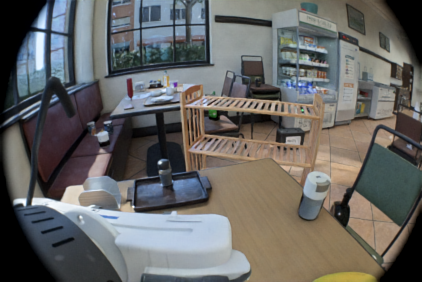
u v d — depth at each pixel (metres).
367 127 3.041
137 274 0.085
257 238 0.377
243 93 1.718
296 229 0.387
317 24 2.201
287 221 0.414
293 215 0.430
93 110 2.012
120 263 0.092
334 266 0.270
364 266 0.239
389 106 3.511
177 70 2.615
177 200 0.492
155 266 0.087
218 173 0.618
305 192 0.395
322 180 0.376
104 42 2.136
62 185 0.930
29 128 0.725
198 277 0.080
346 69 2.608
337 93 2.762
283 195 0.504
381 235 0.915
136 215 0.146
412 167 0.402
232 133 1.716
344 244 0.314
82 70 1.802
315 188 0.369
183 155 2.214
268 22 2.670
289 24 2.277
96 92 2.171
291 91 2.597
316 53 2.930
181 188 0.540
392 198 0.467
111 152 1.395
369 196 0.579
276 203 0.477
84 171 1.088
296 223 0.404
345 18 3.025
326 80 2.793
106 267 0.057
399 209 0.422
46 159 0.882
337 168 1.867
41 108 0.066
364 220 1.119
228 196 0.514
